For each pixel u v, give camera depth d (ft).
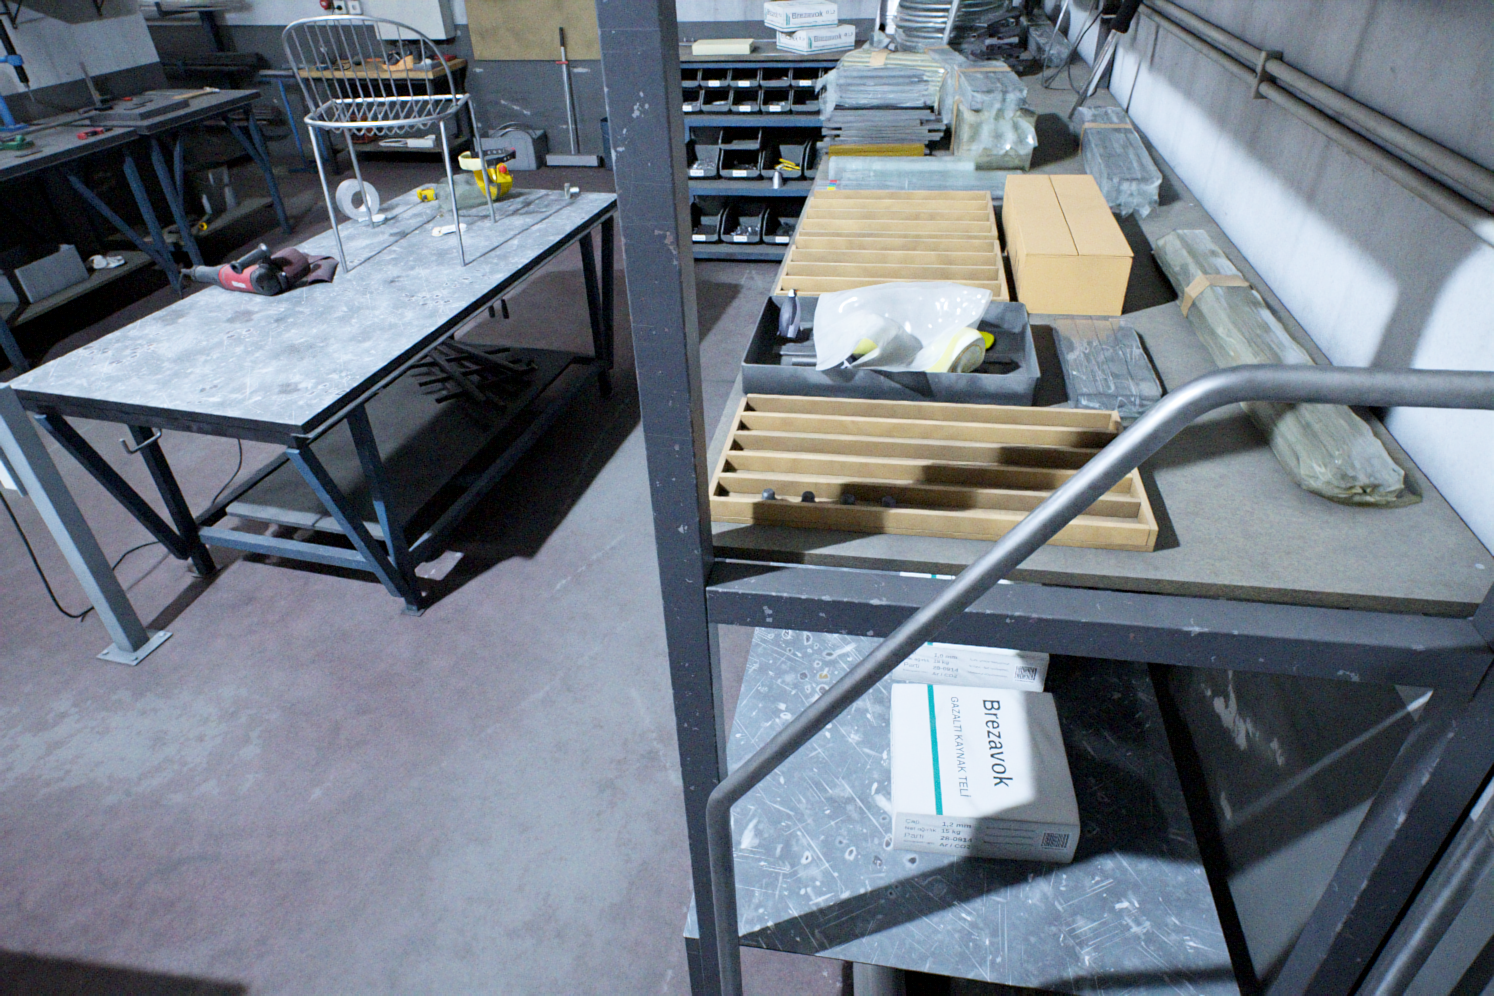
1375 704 3.787
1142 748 5.705
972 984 6.005
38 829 7.285
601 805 7.262
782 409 3.998
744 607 3.170
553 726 7.966
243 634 9.117
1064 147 7.790
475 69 23.872
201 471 11.766
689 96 17.002
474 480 10.298
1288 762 4.533
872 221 5.882
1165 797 5.401
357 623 9.194
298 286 9.747
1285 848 4.512
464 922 6.483
